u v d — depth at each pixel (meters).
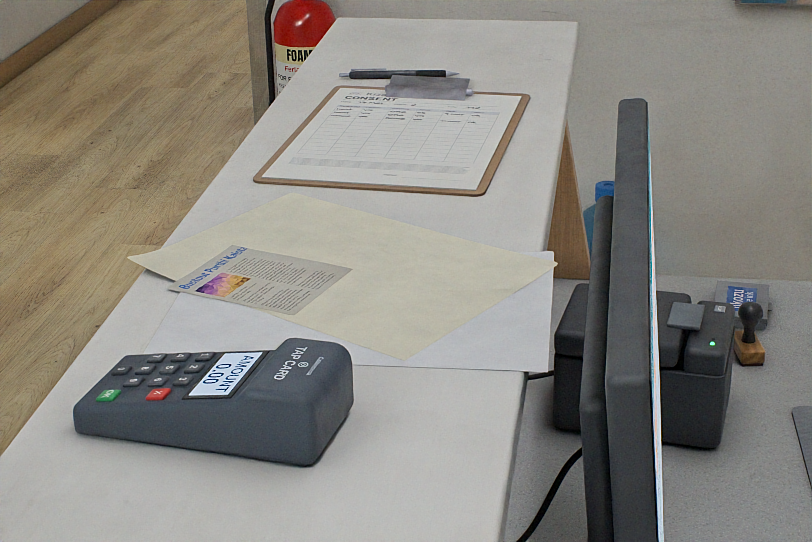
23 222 4.257
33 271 3.927
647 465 0.846
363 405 0.982
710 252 3.506
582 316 1.624
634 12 3.296
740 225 3.466
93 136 4.975
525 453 1.605
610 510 0.960
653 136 3.408
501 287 1.150
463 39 1.849
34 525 0.857
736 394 1.717
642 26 3.306
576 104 3.405
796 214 3.434
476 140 1.471
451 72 1.690
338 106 1.585
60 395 1.003
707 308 1.650
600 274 1.108
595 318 1.039
